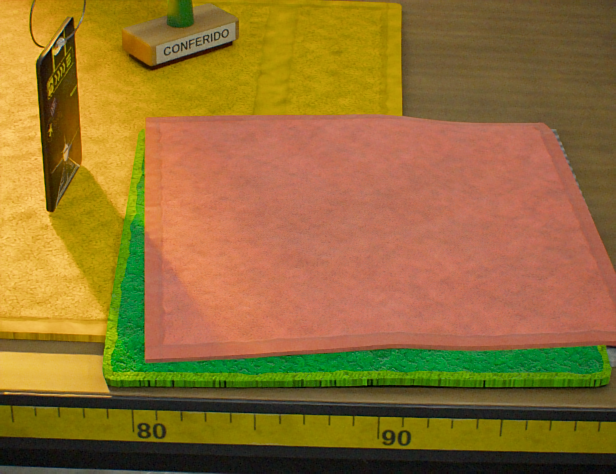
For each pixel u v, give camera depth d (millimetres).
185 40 920
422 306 705
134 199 782
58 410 672
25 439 681
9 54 937
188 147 823
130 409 671
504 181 805
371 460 726
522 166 818
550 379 672
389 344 681
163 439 678
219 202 776
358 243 746
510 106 897
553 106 898
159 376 672
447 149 830
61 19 981
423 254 740
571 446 674
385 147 824
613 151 855
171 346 680
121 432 677
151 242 745
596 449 675
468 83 921
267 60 933
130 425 675
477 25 990
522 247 752
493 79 926
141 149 825
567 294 719
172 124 844
